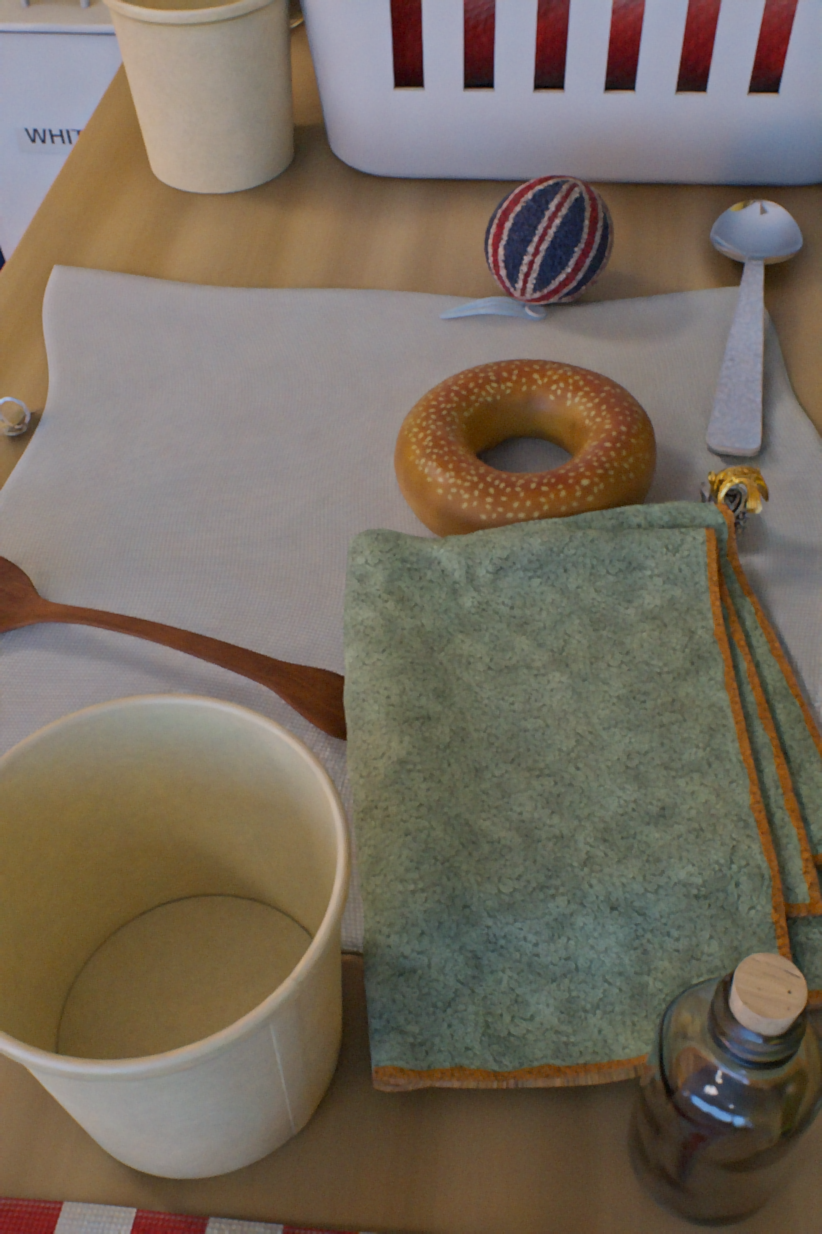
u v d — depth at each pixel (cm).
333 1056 34.7
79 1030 35.8
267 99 65.1
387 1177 33.8
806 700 43.9
